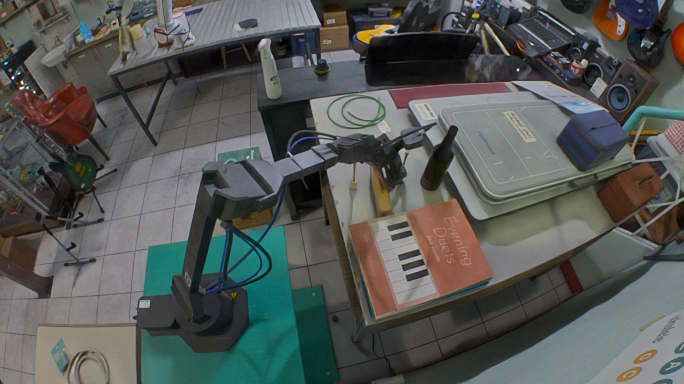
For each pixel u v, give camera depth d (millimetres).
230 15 1893
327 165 535
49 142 1323
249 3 2060
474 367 719
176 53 1588
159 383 491
